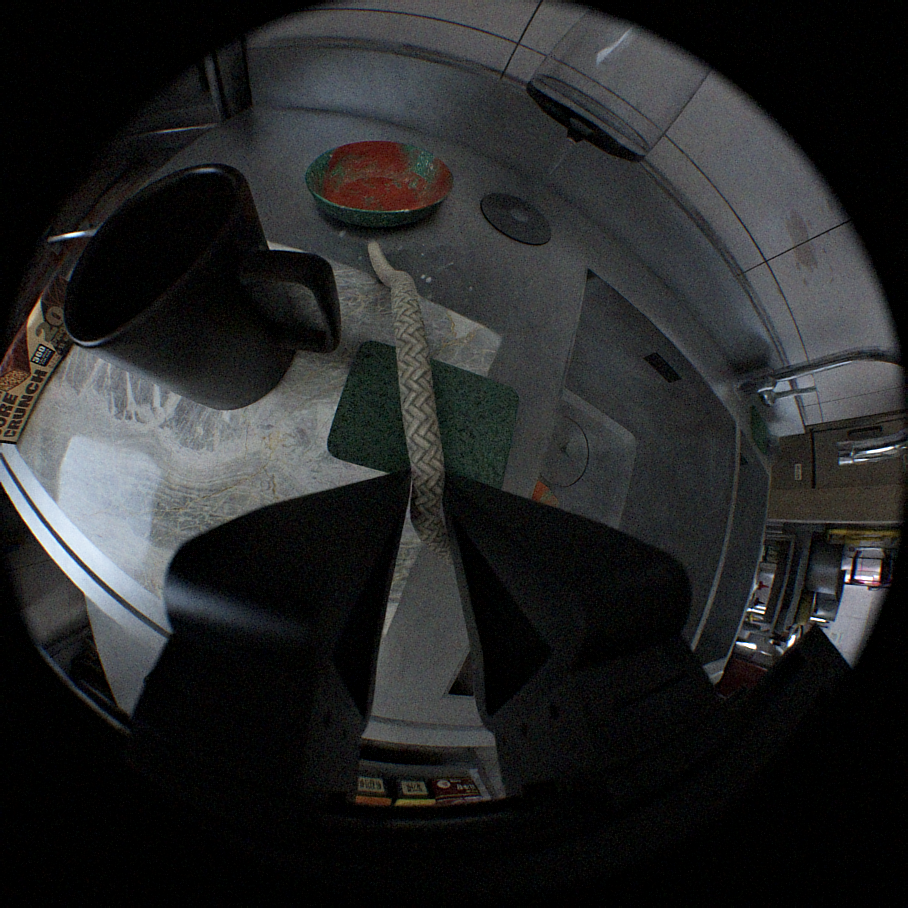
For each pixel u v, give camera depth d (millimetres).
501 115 169
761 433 357
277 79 115
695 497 362
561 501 489
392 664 155
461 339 188
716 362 316
